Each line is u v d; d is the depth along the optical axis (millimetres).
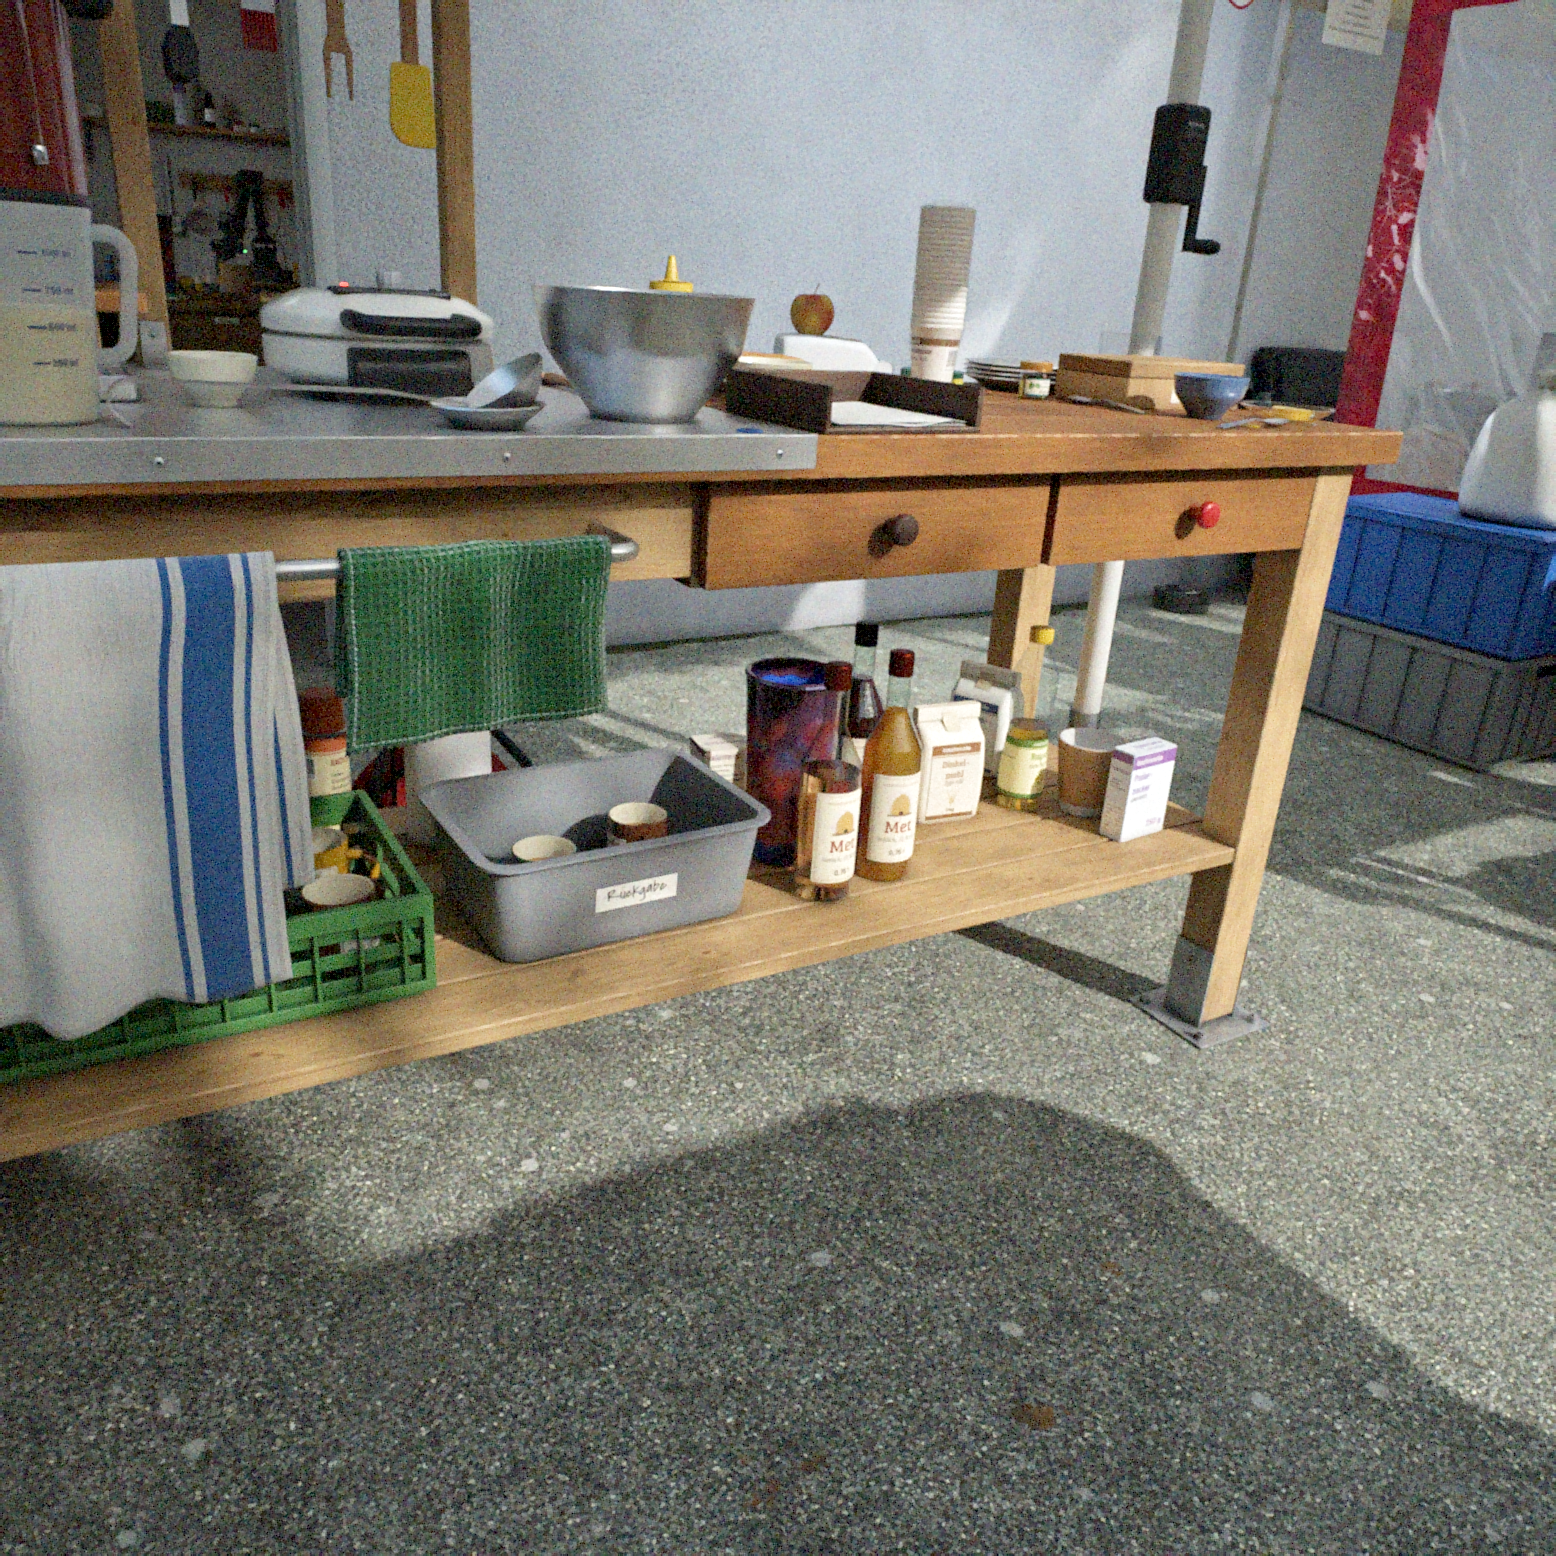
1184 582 4465
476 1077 1667
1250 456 1463
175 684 893
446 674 1008
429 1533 1066
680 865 1418
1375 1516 1134
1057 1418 1213
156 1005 1158
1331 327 4654
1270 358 4477
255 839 964
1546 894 2406
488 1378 1218
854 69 3393
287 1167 1482
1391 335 3680
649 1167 1519
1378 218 3653
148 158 1337
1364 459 1566
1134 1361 1284
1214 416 1588
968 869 1661
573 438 1050
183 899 957
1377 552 3178
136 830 934
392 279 1187
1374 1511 1139
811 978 1955
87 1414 1155
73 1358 1211
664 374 1123
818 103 3376
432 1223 1410
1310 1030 1899
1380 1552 1101
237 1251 1353
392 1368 1222
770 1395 1219
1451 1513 1142
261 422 1012
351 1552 1047
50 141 1164
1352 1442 1207
